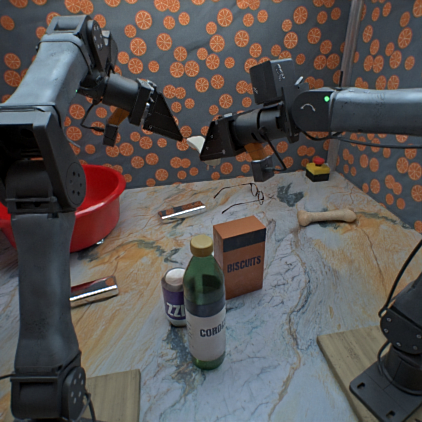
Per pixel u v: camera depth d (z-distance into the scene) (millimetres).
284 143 1244
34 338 381
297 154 1277
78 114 1062
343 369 533
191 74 1064
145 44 998
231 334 623
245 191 1171
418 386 479
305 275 764
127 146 1142
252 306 685
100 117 1079
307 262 806
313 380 536
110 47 535
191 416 493
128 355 590
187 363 572
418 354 472
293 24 1044
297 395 515
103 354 594
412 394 483
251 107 1153
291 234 918
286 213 1023
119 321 661
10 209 374
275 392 521
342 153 1242
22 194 374
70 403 389
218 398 516
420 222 891
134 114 560
